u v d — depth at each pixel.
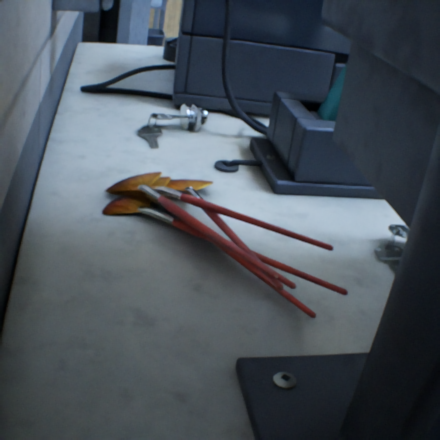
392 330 0.172
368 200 0.496
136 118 0.599
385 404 0.176
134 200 0.430
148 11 2.547
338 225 0.446
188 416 0.258
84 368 0.275
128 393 0.265
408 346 0.165
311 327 0.330
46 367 0.271
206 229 0.356
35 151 0.448
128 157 0.507
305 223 0.442
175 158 0.518
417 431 0.117
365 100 0.312
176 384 0.275
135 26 2.203
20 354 0.275
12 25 0.288
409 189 0.264
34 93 0.414
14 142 0.334
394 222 0.465
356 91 0.324
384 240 0.435
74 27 0.807
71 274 0.342
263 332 0.320
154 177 0.445
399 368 0.169
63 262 0.352
